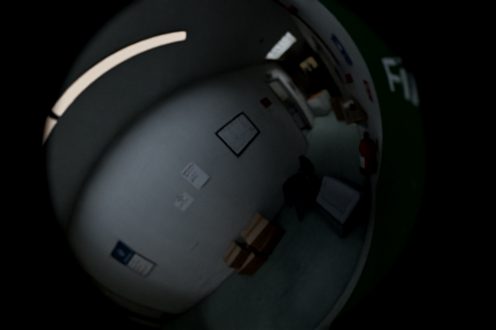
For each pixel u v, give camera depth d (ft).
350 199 1.199
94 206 1.140
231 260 2.715
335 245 1.759
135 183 2.303
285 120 6.264
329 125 6.617
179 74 2.560
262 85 5.698
